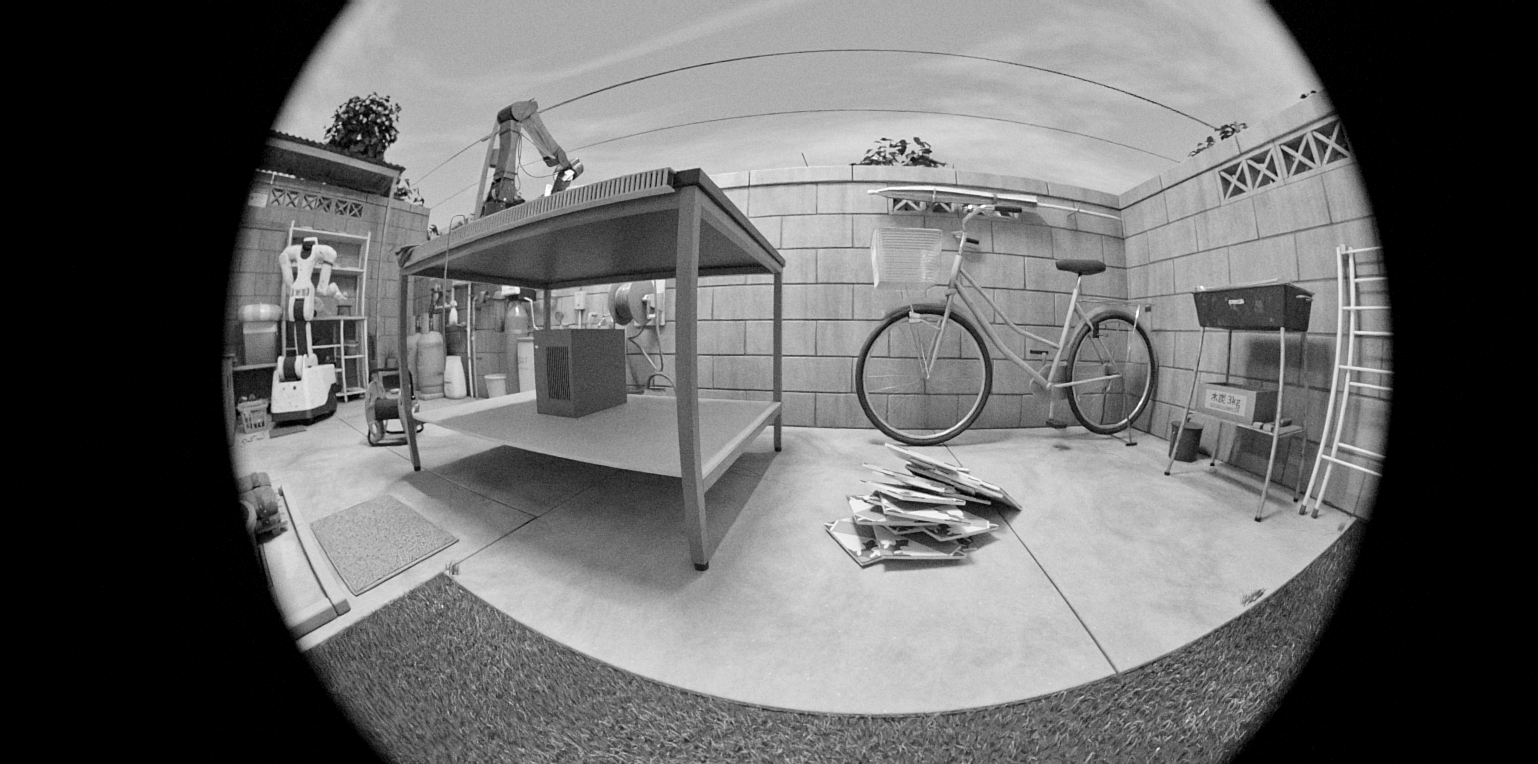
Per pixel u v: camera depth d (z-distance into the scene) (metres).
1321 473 0.358
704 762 0.261
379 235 1.901
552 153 0.913
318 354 1.310
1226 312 0.710
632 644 0.450
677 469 0.731
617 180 0.612
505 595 0.473
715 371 2.055
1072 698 0.294
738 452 0.959
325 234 1.163
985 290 1.837
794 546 0.822
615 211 0.659
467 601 0.413
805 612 0.582
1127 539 0.651
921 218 1.852
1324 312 0.387
